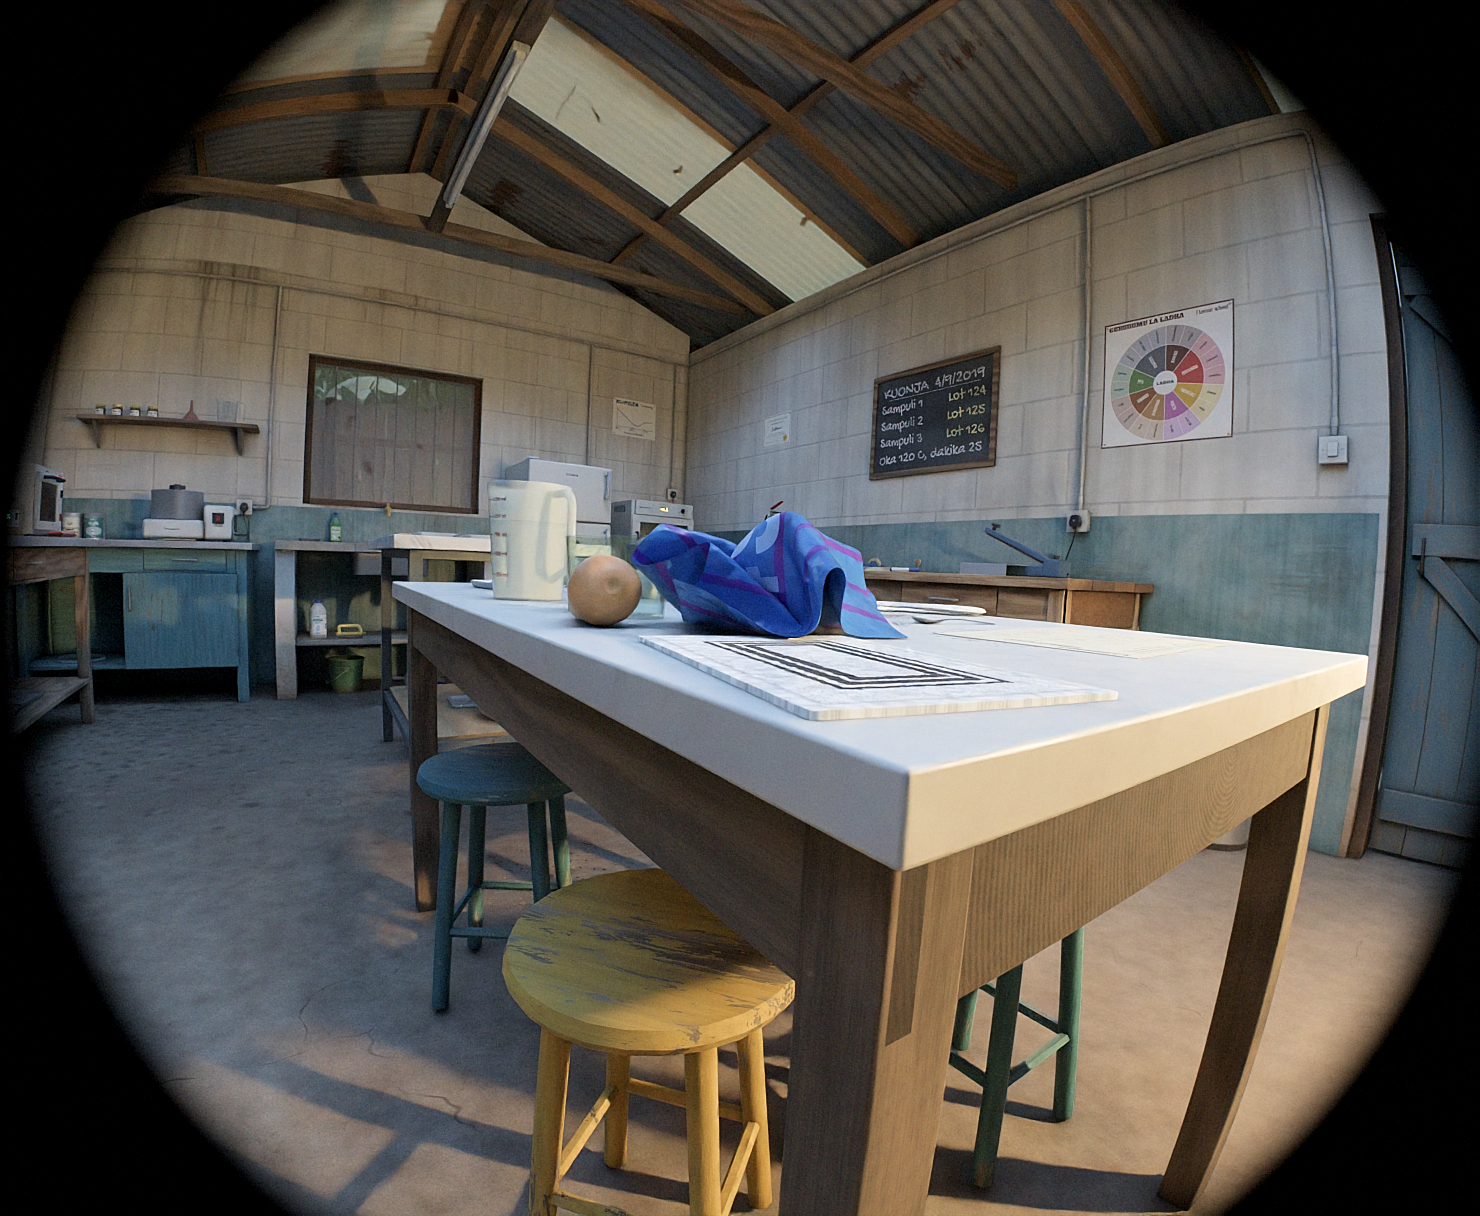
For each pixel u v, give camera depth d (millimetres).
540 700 620
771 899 317
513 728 702
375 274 3902
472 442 4422
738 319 4875
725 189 3566
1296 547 1975
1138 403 2403
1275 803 676
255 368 3582
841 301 3768
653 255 4400
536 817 1108
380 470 4351
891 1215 277
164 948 1140
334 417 3923
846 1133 266
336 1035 1003
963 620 946
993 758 227
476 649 850
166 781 2043
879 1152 264
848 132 2919
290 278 3625
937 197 3159
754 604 618
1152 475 2372
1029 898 316
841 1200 267
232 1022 980
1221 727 363
